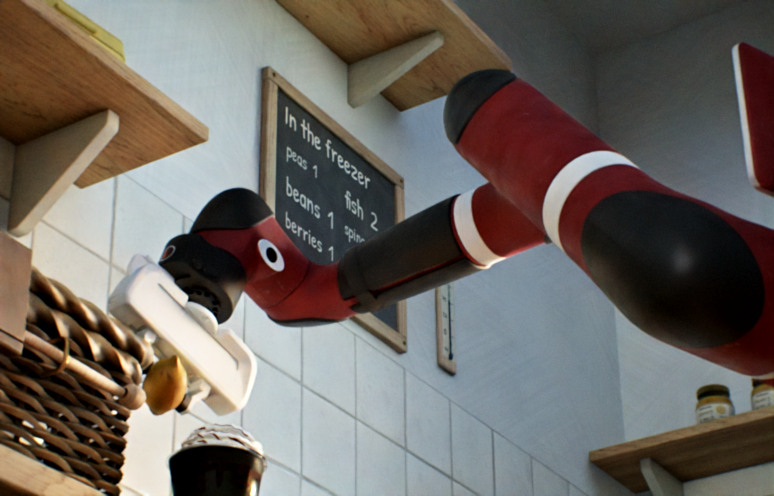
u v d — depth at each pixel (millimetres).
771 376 1679
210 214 2165
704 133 4103
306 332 2872
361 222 3116
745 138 1693
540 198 1730
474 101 1893
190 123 2341
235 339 2102
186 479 1704
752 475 3689
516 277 3632
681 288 1574
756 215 3938
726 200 3996
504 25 3941
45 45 2181
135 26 2699
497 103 1865
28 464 1396
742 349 1631
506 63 3259
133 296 2012
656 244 1589
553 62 4133
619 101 4273
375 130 3277
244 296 2749
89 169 2423
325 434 2837
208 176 2758
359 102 3210
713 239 1586
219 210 2166
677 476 3737
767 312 1612
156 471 2439
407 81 3297
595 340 3896
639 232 1604
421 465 3075
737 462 3677
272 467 2683
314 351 2877
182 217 2660
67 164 2298
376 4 3098
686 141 4121
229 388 2080
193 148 2743
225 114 2849
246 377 2105
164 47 2751
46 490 1405
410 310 3203
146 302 2025
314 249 2953
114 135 2353
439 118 3525
